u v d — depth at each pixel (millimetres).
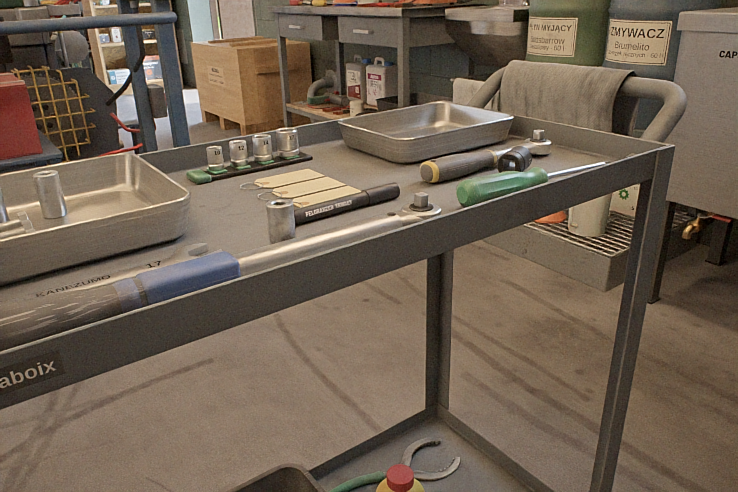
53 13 1830
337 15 3064
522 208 525
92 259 473
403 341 1772
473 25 2542
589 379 1576
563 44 2179
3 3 1802
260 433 1423
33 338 345
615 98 810
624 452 1329
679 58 1637
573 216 2100
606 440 832
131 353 350
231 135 4323
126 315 340
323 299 2023
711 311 1874
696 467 1280
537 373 1608
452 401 1511
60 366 326
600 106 772
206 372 1656
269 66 4089
